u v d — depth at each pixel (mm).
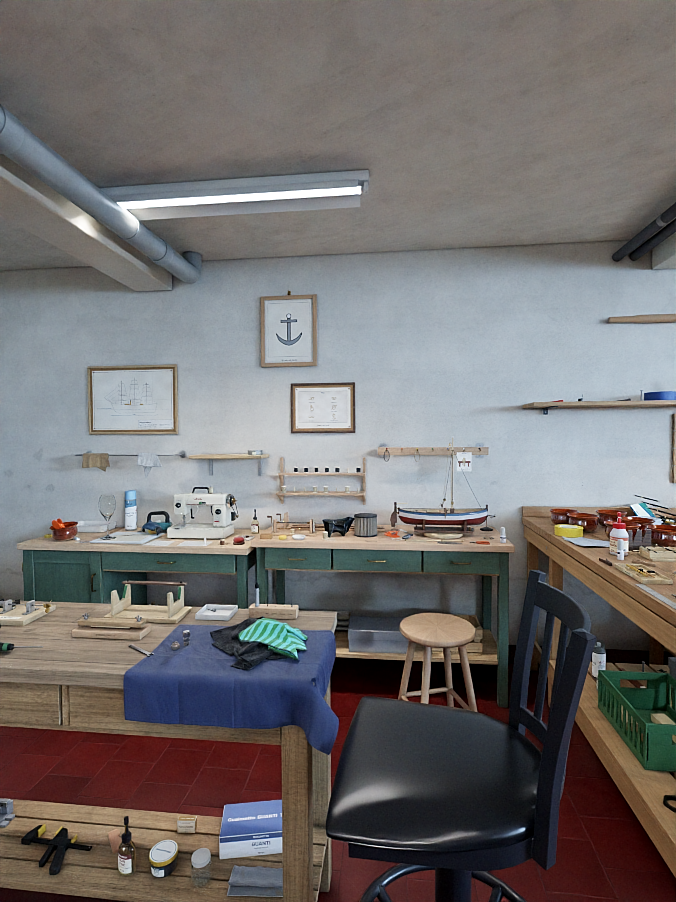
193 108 1566
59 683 1084
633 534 2031
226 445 2937
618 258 2611
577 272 2678
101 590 2539
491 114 1603
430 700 2399
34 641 1237
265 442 2908
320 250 2767
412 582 2833
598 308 2671
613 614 2710
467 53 1347
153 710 1048
